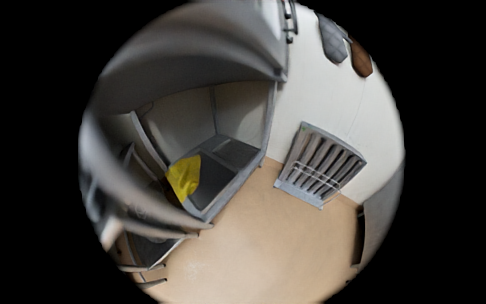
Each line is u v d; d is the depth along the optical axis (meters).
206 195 0.414
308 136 0.392
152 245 0.157
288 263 0.236
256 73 0.235
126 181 0.054
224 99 0.705
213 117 0.814
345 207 0.383
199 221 0.281
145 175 0.450
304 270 0.155
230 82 0.514
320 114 0.338
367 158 0.174
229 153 0.685
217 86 0.643
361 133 0.175
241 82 0.511
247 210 0.555
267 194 0.641
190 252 0.294
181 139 0.682
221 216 0.519
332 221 0.353
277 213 0.520
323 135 0.303
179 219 0.180
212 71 0.181
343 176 0.309
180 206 0.537
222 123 0.928
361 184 0.243
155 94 0.201
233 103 0.682
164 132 0.513
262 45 0.083
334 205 0.447
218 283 0.153
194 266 0.221
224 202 0.422
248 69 0.188
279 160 0.753
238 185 0.500
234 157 0.623
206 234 0.412
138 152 0.360
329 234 0.286
